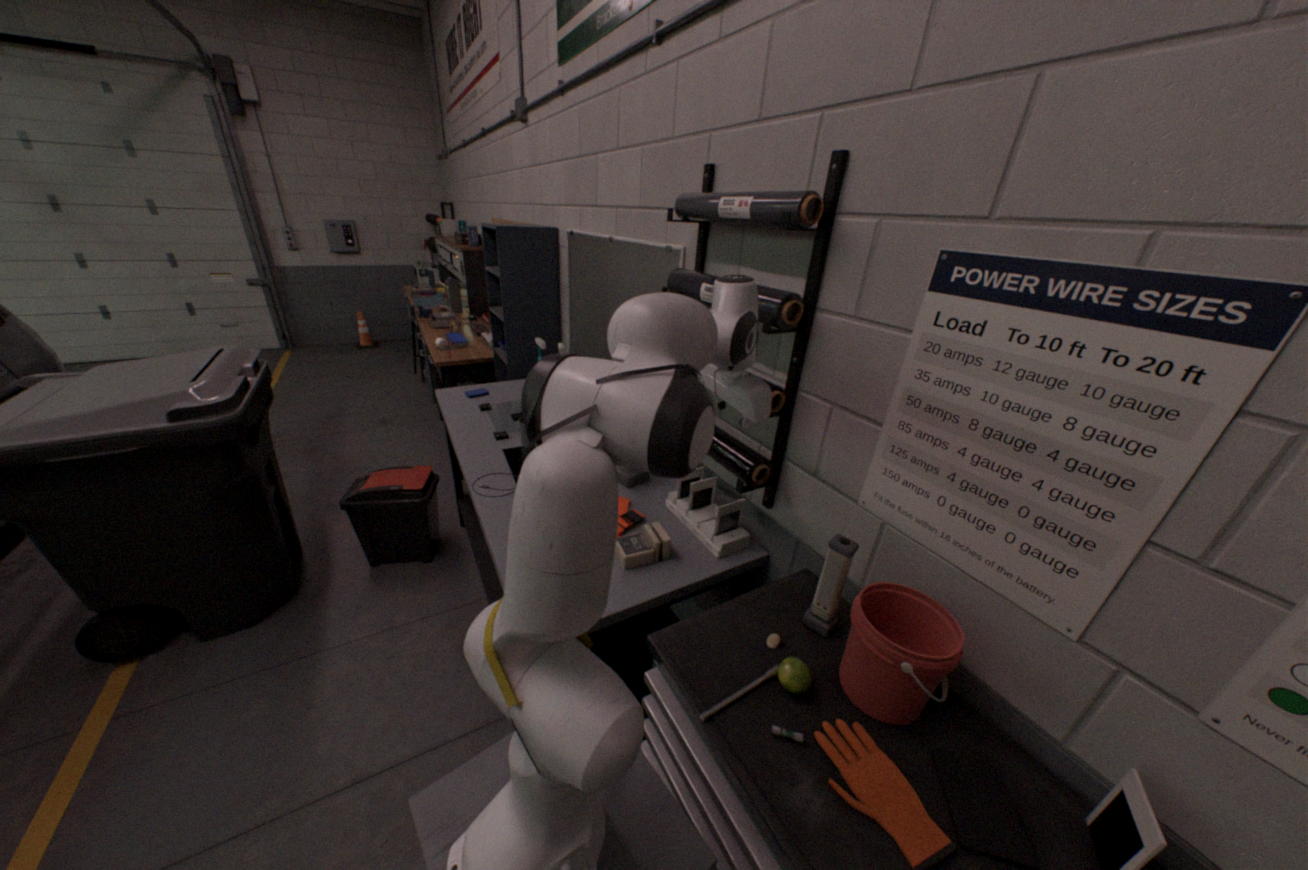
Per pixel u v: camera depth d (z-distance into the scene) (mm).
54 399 1639
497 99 3089
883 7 834
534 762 480
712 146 1298
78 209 4643
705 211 1203
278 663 1947
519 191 3002
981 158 741
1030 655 801
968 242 778
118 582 1756
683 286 1334
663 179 1537
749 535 1374
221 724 1714
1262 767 587
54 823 1426
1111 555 678
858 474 1052
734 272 1306
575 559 414
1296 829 571
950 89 763
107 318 5054
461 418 2141
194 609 1935
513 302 2525
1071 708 761
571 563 415
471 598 2315
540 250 2480
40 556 2442
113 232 4819
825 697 883
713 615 1052
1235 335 544
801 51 997
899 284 894
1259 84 504
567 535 406
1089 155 631
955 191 782
